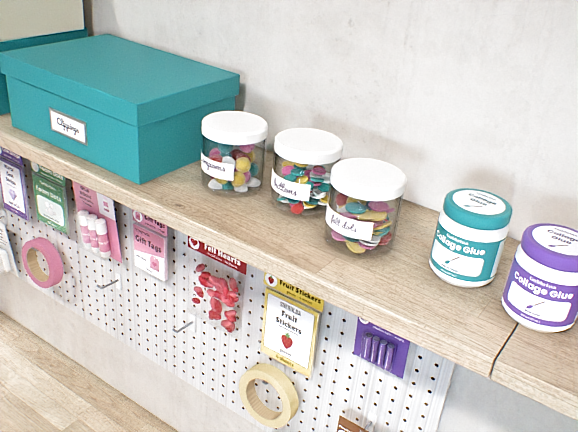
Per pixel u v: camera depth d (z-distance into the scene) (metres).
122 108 0.776
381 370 0.955
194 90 0.834
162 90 0.811
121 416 1.423
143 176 0.818
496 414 0.891
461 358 0.596
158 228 1.090
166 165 0.846
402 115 0.807
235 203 0.796
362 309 0.645
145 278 1.229
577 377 0.564
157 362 1.309
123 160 0.819
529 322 0.613
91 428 1.387
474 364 0.590
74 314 1.484
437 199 0.822
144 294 1.246
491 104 0.736
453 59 0.743
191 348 1.220
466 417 0.923
